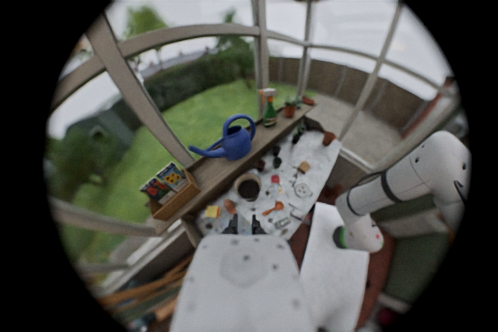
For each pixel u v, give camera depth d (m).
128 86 0.150
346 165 1.057
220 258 0.066
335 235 0.420
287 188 0.696
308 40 0.534
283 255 0.075
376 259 0.677
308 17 0.385
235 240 0.092
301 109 0.743
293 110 0.599
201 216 0.601
